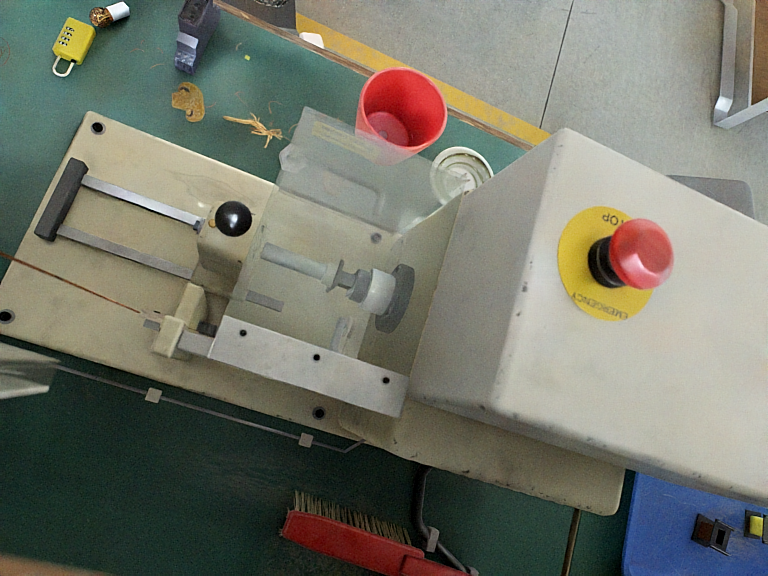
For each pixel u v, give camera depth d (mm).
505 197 374
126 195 592
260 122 686
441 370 372
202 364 596
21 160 598
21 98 608
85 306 570
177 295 599
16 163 596
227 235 435
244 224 431
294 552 621
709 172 1916
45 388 271
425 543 657
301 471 637
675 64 1946
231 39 691
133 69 649
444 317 403
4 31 613
